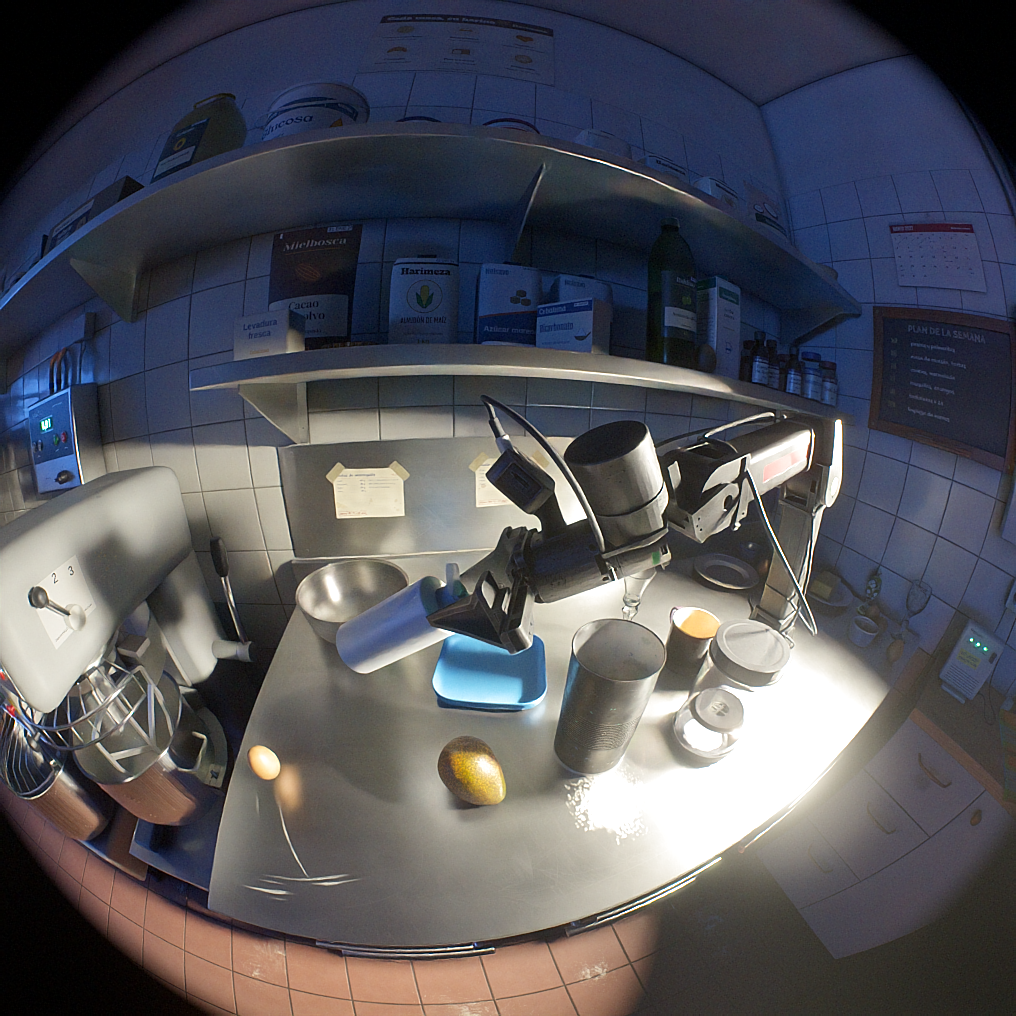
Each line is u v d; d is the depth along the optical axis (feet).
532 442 2.392
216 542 1.671
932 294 1.018
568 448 0.804
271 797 0.815
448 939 0.436
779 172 2.004
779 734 1.146
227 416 1.781
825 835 1.099
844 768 1.780
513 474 0.805
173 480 1.520
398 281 1.423
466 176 1.255
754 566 2.873
